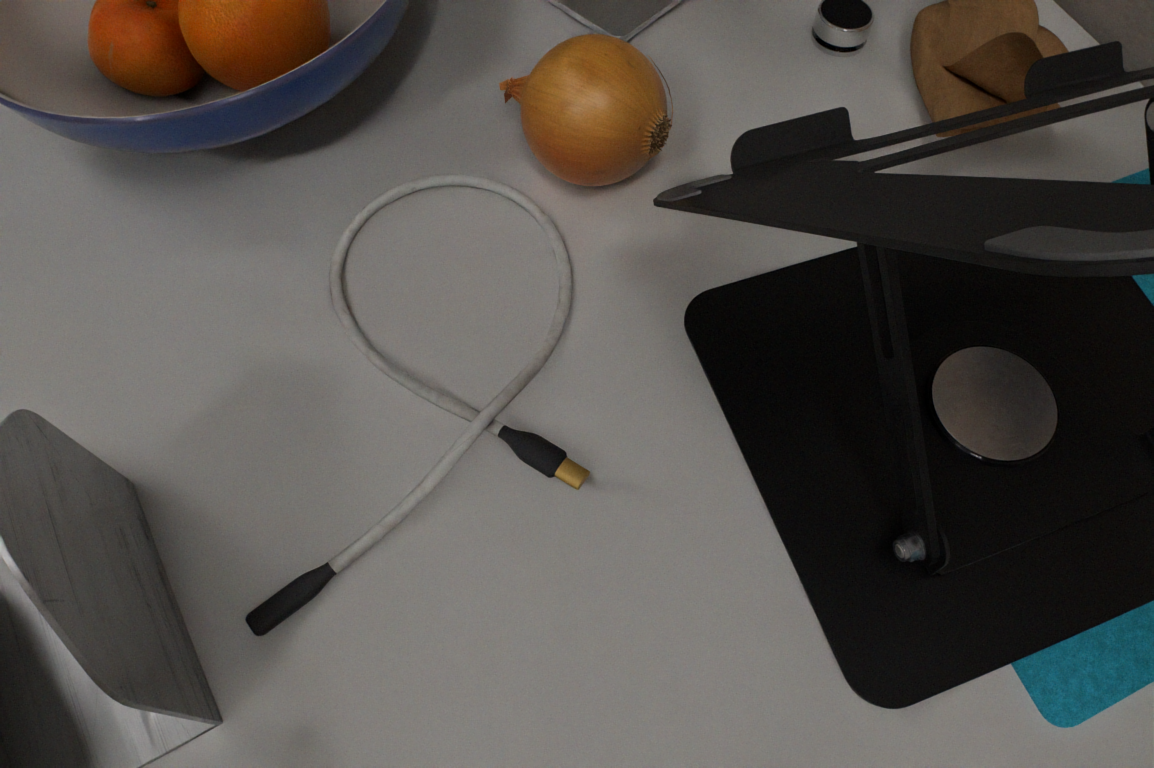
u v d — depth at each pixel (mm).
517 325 404
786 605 343
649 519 360
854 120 466
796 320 399
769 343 393
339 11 471
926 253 146
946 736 319
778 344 393
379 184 443
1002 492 354
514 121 464
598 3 499
